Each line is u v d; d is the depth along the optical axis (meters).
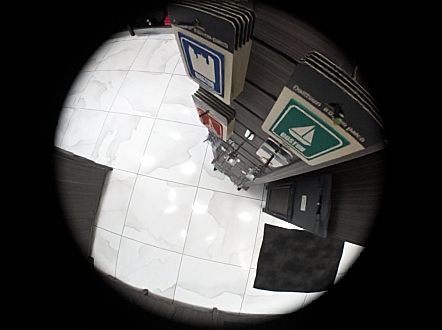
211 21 0.106
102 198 1.344
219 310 1.123
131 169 1.407
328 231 0.492
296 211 0.719
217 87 0.185
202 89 0.269
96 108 1.569
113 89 1.623
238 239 1.267
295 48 0.150
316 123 0.122
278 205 1.029
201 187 1.368
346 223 0.418
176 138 1.475
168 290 1.164
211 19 0.105
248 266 1.215
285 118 0.146
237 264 1.219
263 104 0.273
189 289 1.169
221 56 0.133
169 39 1.797
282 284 1.169
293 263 1.210
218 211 1.321
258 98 0.269
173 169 1.406
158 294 1.153
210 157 1.431
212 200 1.342
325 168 0.595
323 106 0.106
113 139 1.479
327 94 0.096
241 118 0.372
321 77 0.089
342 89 0.084
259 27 0.156
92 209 1.194
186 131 1.491
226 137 0.325
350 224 0.400
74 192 0.981
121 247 1.244
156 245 1.254
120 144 1.465
